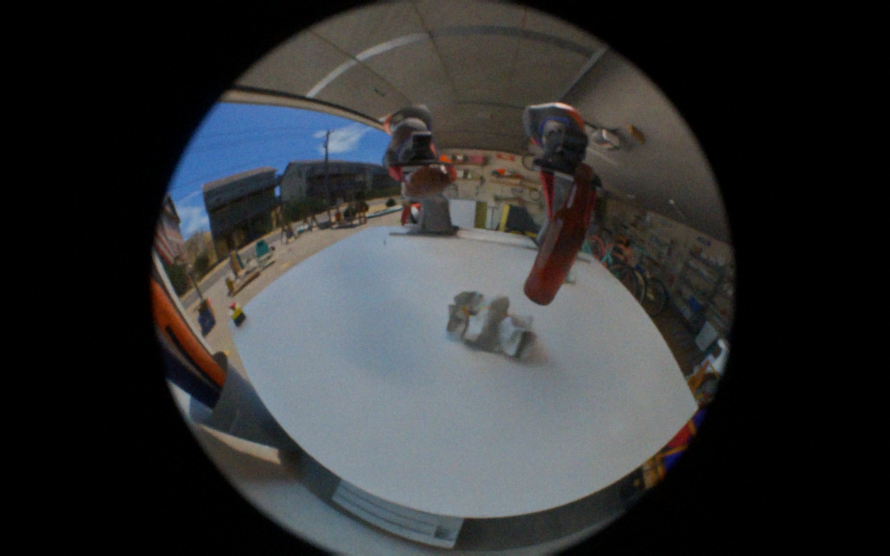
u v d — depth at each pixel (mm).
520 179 3274
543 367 264
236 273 1421
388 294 468
